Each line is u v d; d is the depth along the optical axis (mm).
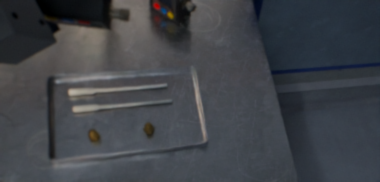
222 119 881
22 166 762
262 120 899
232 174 834
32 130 793
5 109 800
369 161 1963
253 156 859
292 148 1913
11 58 441
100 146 803
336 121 2021
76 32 901
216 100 898
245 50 968
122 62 892
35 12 447
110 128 822
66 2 506
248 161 852
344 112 2052
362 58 1656
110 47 902
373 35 1537
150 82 882
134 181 790
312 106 2024
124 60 895
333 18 1401
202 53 941
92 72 848
